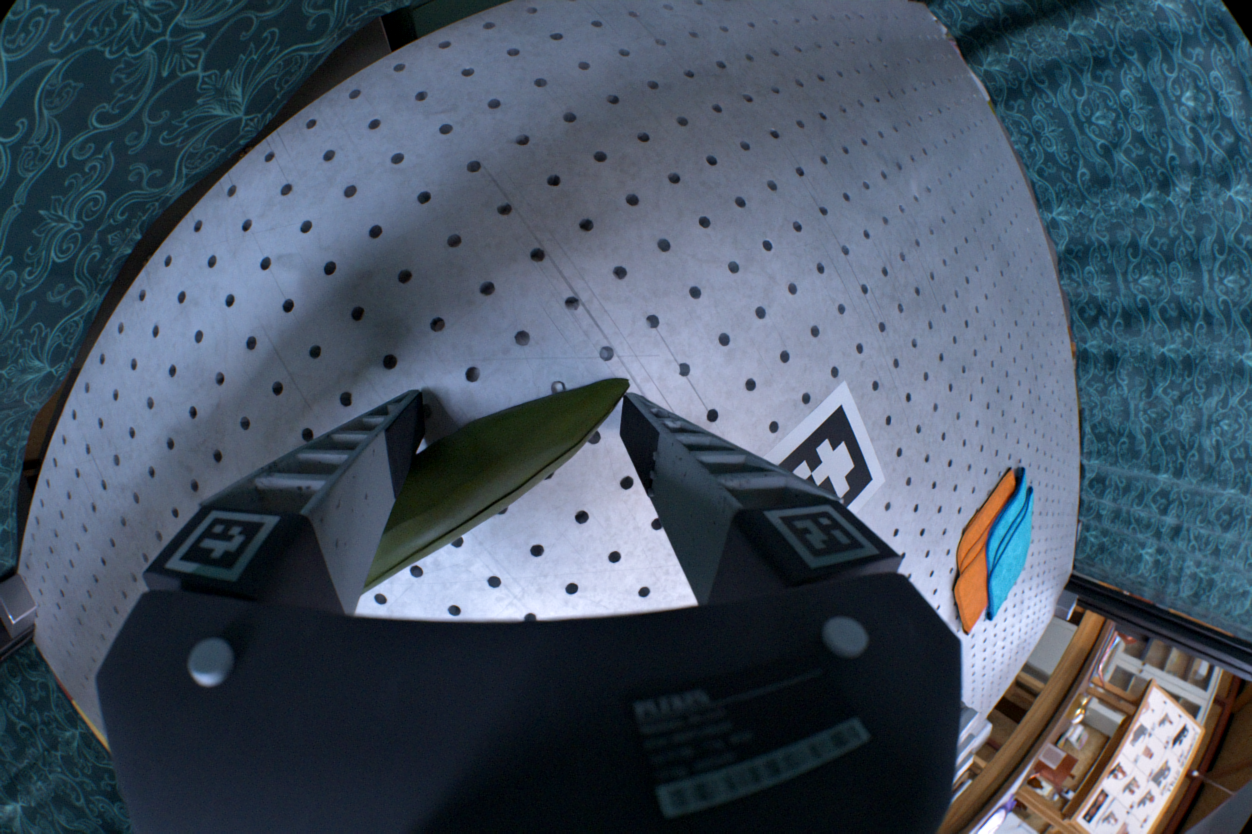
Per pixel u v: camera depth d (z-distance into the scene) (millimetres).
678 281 177
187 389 124
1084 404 341
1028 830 751
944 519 252
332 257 138
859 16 185
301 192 129
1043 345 285
